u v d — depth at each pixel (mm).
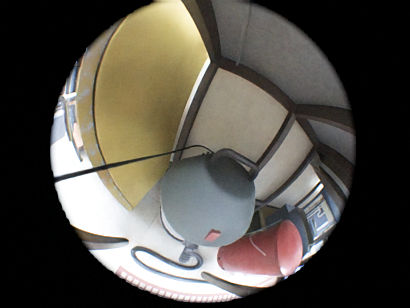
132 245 131
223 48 171
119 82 77
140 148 248
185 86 308
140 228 240
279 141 310
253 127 412
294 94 174
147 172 357
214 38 109
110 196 260
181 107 389
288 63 77
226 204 132
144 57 84
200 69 311
